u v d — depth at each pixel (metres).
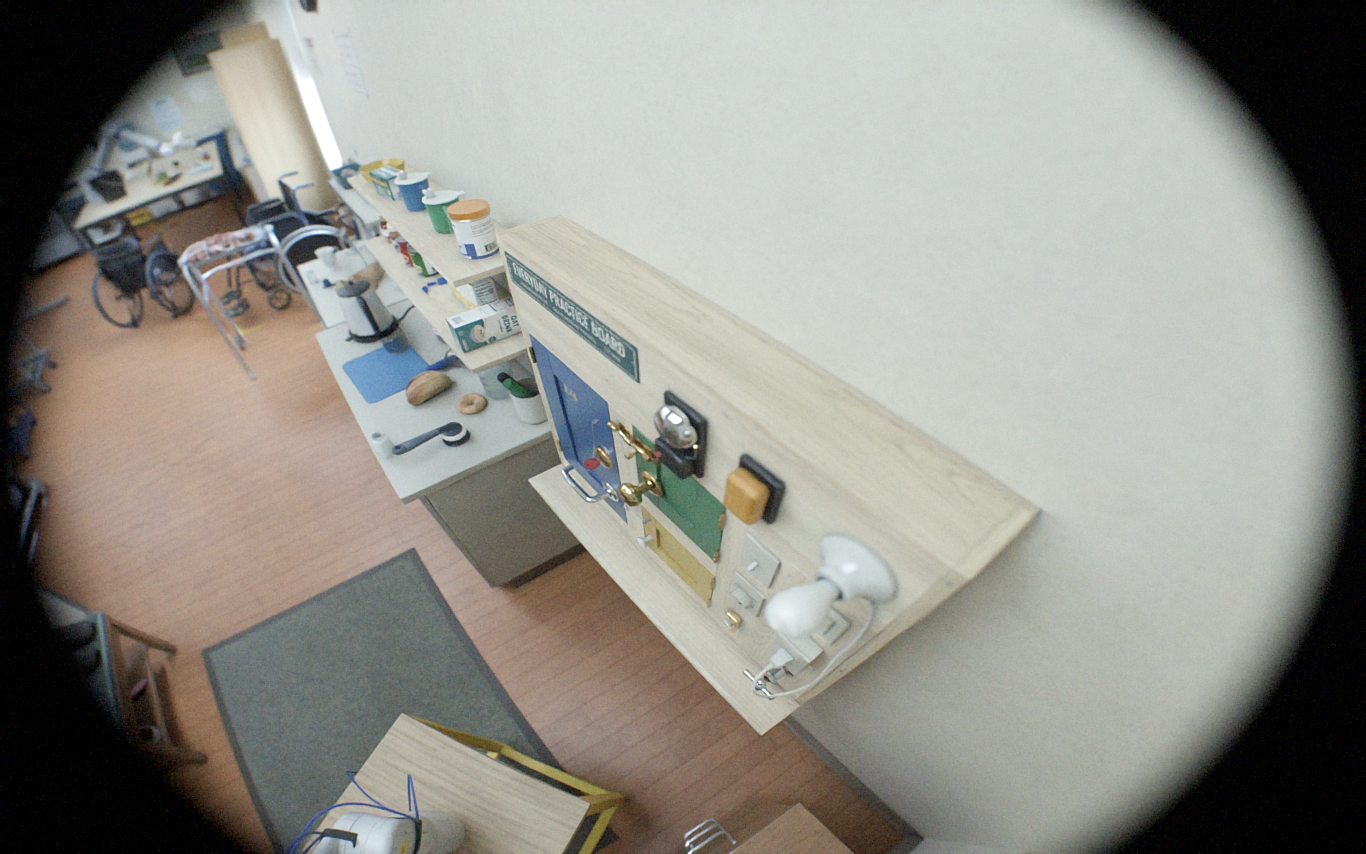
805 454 0.553
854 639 0.658
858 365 0.605
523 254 0.870
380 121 1.676
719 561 0.934
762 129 0.516
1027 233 0.375
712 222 0.663
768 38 0.441
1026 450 0.482
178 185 3.567
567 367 1.008
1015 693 0.672
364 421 1.561
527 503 1.732
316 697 1.706
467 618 1.981
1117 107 0.274
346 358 1.784
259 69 2.863
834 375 0.643
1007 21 0.290
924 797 1.149
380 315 1.818
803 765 1.600
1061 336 0.398
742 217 0.616
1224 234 0.266
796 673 0.844
